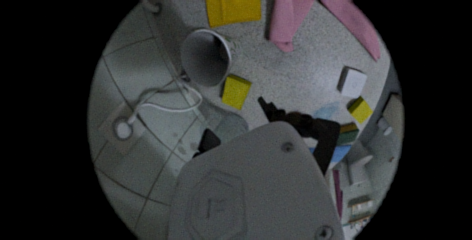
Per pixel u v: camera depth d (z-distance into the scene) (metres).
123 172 0.096
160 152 0.199
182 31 0.158
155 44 0.161
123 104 0.109
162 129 0.212
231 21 0.133
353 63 0.119
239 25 0.143
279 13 0.101
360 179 0.952
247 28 0.145
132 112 0.130
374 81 0.111
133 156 0.129
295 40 0.140
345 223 0.638
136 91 0.141
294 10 0.093
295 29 0.123
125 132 0.099
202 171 0.053
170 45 0.186
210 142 0.122
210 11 0.119
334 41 0.111
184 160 0.271
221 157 0.054
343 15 0.064
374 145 0.966
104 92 0.067
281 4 0.088
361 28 0.056
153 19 0.120
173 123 0.247
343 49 0.112
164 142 0.214
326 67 0.153
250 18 0.123
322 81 0.177
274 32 0.129
